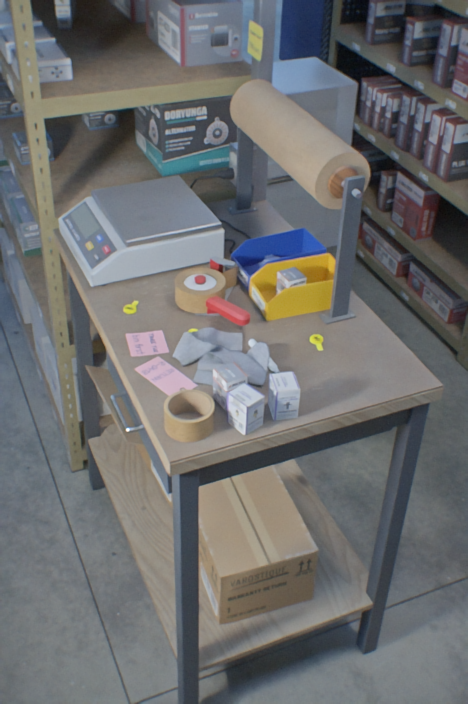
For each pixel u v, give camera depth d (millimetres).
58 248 2040
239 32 2148
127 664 2095
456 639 2185
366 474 2658
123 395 1692
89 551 2375
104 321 1751
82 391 2325
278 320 1776
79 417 2686
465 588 2316
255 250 1926
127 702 2014
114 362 1687
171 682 2060
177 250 1884
